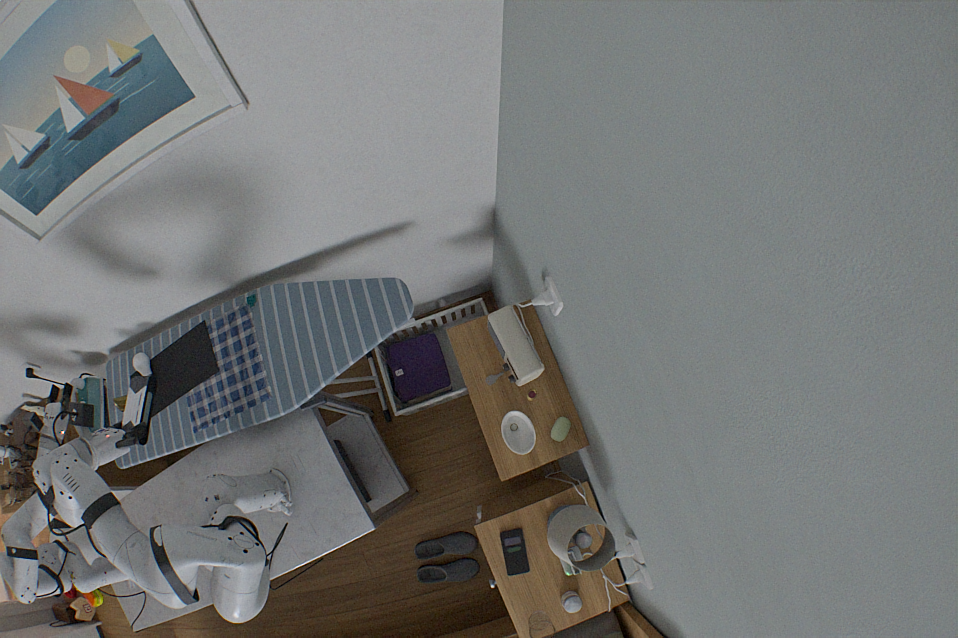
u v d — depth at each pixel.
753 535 0.394
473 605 1.551
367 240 1.152
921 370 0.152
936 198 0.115
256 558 0.491
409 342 1.757
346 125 0.724
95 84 0.342
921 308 0.146
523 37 0.565
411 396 1.689
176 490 0.963
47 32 0.204
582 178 0.591
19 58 0.193
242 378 0.971
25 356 0.738
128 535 0.401
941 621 0.093
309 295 1.039
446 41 0.618
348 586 1.566
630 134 0.421
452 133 0.866
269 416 0.945
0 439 0.918
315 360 0.988
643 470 0.734
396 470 1.605
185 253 0.834
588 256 0.681
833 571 0.247
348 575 1.583
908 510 0.162
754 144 0.254
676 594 0.702
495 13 0.587
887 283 0.172
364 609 1.534
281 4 0.426
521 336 1.047
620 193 0.499
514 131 0.803
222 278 1.003
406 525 1.662
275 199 0.830
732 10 0.203
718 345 0.399
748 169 0.272
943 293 0.126
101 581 0.661
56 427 0.625
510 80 0.703
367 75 0.630
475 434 1.785
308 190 0.854
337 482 0.994
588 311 0.773
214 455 1.002
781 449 0.325
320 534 0.950
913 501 0.157
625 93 0.393
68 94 0.317
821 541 0.269
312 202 0.898
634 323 0.594
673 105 0.328
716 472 0.464
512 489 1.713
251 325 1.014
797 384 0.288
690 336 0.451
